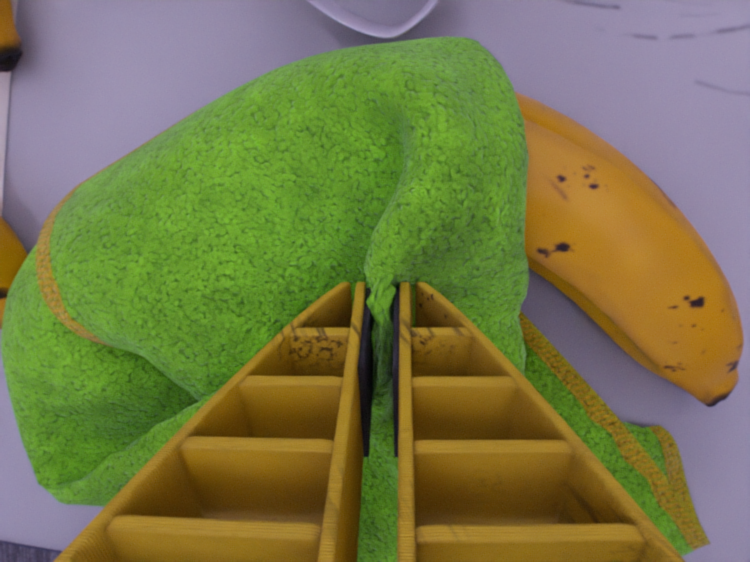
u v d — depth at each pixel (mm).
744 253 146
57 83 151
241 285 121
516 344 124
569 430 72
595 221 112
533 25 145
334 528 60
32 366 126
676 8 143
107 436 139
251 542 60
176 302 117
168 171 119
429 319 106
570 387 144
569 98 146
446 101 96
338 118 106
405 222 99
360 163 110
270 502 77
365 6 147
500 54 146
